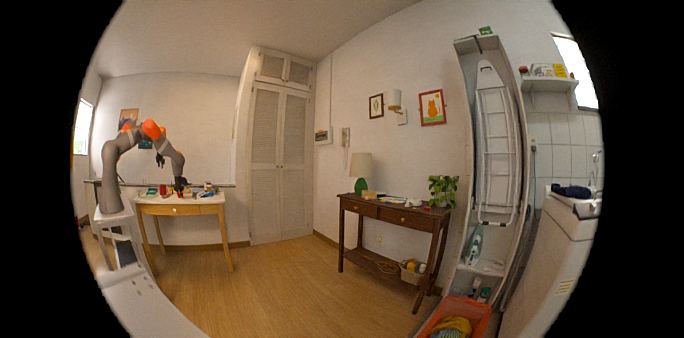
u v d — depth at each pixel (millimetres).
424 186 1172
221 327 532
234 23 1248
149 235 936
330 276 1384
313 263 1610
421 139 1196
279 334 637
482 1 509
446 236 947
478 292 665
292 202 2209
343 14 1363
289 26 1521
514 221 586
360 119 1714
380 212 1105
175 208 923
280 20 1391
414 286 895
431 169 1130
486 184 727
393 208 1015
